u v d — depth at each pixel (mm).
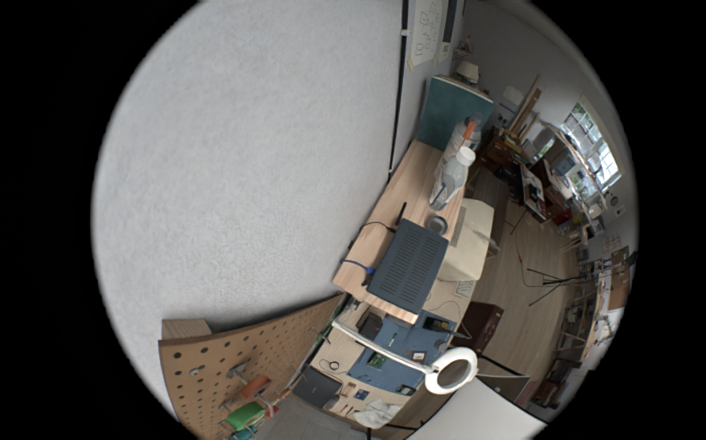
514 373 451
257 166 79
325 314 410
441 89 281
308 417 715
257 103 56
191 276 52
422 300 279
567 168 780
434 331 727
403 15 75
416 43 149
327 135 126
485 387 305
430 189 409
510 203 1793
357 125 162
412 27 109
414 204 394
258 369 121
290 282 184
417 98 335
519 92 893
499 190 1433
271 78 52
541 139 1128
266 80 50
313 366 666
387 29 85
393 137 302
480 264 507
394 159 419
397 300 283
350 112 136
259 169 81
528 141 1223
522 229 1627
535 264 1405
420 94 343
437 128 396
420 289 288
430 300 803
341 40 65
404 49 128
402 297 285
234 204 74
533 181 1182
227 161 58
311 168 131
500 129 1353
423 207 390
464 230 573
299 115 87
